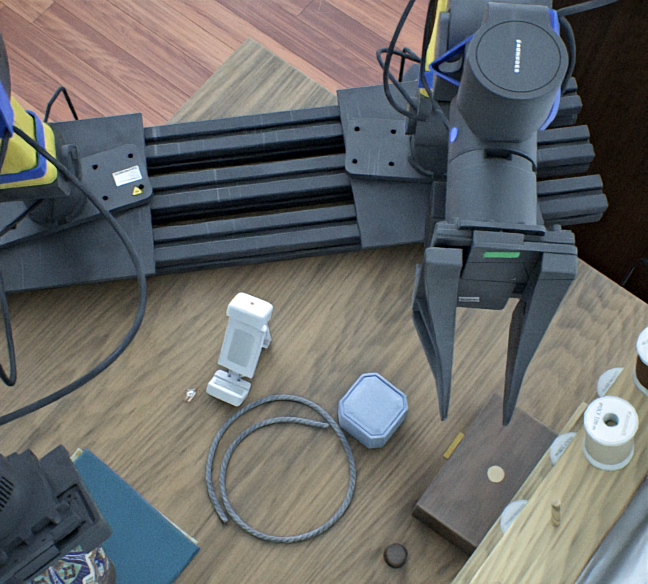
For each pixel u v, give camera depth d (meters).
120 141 1.127
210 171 1.120
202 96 1.200
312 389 1.076
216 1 2.135
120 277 1.071
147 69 2.077
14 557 0.623
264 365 1.085
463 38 0.670
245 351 1.036
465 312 1.106
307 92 1.202
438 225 0.602
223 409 1.068
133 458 1.050
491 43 0.588
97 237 1.086
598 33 1.403
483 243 0.589
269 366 1.085
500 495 0.978
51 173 0.936
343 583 1.007
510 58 0.584
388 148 1.112
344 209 1.104
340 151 1.171
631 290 1.897
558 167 1.149
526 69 0.582
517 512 0.634
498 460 0.990
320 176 1.118
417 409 1.068
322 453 1.052
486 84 0.578
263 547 1.019
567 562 0.572
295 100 1.199
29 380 1.079
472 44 0.587
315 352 1.090
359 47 2.095
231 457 1.051
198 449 1.053
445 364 0.631
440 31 0.679
